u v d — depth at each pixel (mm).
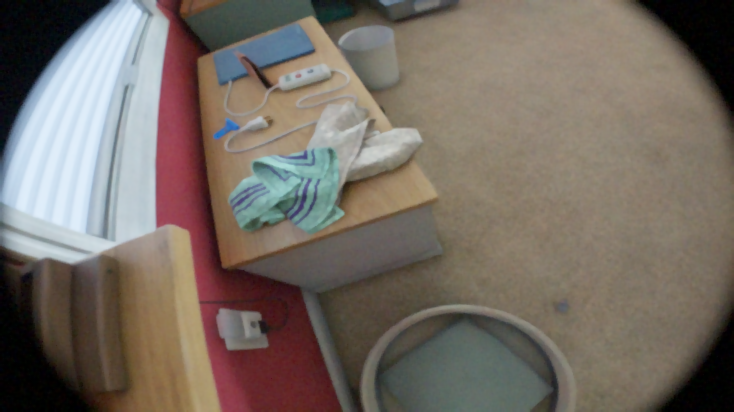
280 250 549
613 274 815
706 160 903
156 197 500
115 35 586
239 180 642
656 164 937
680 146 947
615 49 1216
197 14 952
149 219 437
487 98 1206
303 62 805
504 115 1150
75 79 427
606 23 1313
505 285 864
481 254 920
